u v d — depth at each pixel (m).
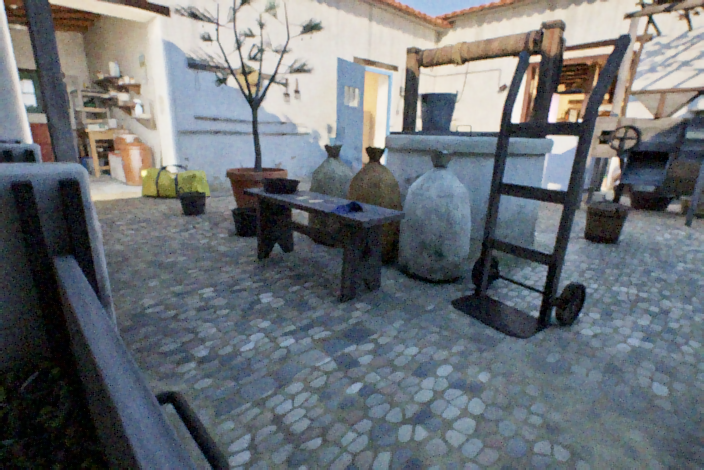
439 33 7.827
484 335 1.500
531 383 1.213
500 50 2.439
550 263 1.521
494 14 6.939
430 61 2.837
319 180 2.559
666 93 3.574
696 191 3.497
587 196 4.633
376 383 1.192
